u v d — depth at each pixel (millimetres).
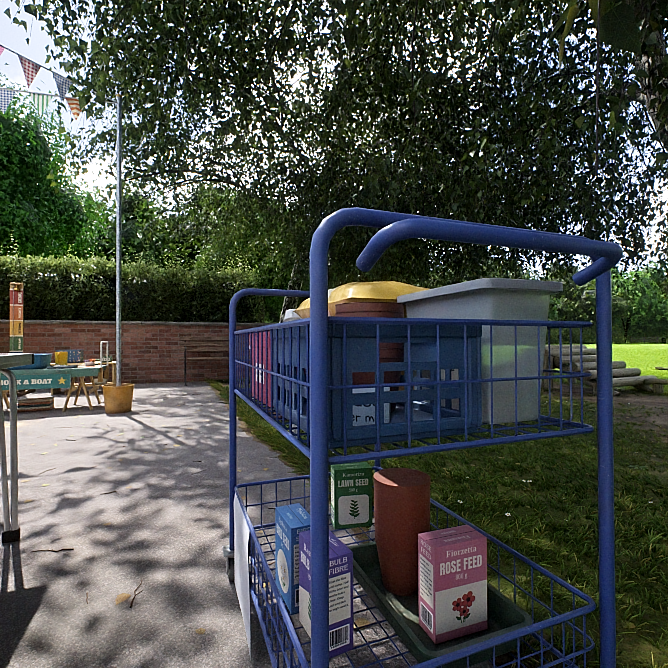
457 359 608
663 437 3065
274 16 4612
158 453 2683
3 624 1063
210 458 2564
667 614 1091
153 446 2863
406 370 576
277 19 5029
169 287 7565
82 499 1905
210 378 7581
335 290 1031
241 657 949
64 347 6735
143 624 1061
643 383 5638
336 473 1231
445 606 762
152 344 7223
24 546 1469
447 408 692
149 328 7211
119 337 4280
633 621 1064
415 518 885
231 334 1240
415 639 700
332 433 531
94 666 924
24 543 1491
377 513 922
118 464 2446
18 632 1034
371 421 604
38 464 2452
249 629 935
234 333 1217
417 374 778
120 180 4306
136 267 7576
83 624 1062
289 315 4045
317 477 474
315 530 474
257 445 2879
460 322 573
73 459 2554
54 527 1618
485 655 715
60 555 1406
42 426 3556
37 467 2394
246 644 990
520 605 1130
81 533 1567
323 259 479
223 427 3485
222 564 1345
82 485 2091
